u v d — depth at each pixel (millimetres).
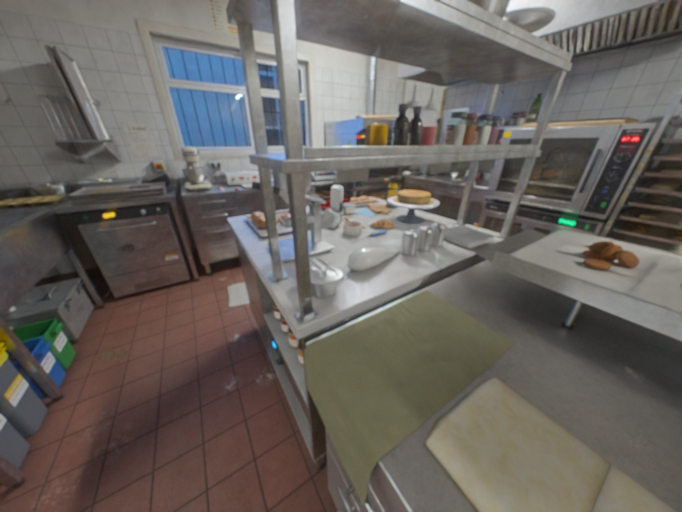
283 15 358
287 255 936
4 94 1800
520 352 530
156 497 956
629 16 1718
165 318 1931
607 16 1367
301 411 930
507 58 736
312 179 3014
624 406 422
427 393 442
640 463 347
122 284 2104
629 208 1853
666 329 463
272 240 744
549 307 675
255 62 551
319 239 1056
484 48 658
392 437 376
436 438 368
